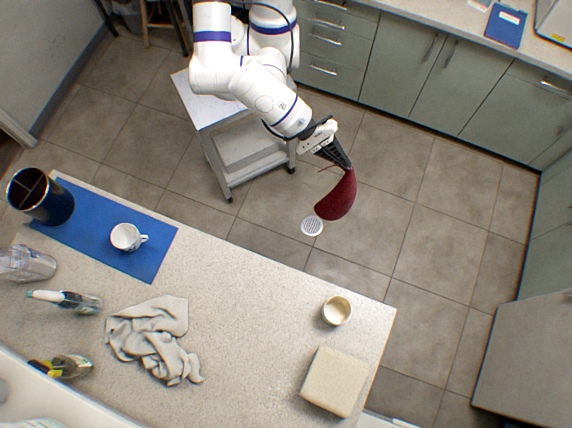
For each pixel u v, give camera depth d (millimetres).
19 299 1235
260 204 2291
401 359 2009
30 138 2379
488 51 1637
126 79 2588
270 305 1222
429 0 1606
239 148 2048
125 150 2418
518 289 2106
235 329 1201
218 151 2082
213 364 1169
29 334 1199
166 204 2301
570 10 1342
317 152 1064
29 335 1198
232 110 1541
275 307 1220
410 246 2198
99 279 1255
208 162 2380
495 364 1810
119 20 2760
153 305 1213
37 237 1303
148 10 2601
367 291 2125
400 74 2013
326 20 1872
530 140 2029
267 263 1264
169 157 2396
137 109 2509
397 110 2298
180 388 1148
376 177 2331
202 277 1253
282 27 1253
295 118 946
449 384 1961
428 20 1583
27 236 1304
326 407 1030
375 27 1791
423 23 1655
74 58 2503
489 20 1551
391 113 2348
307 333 1194
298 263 2180
